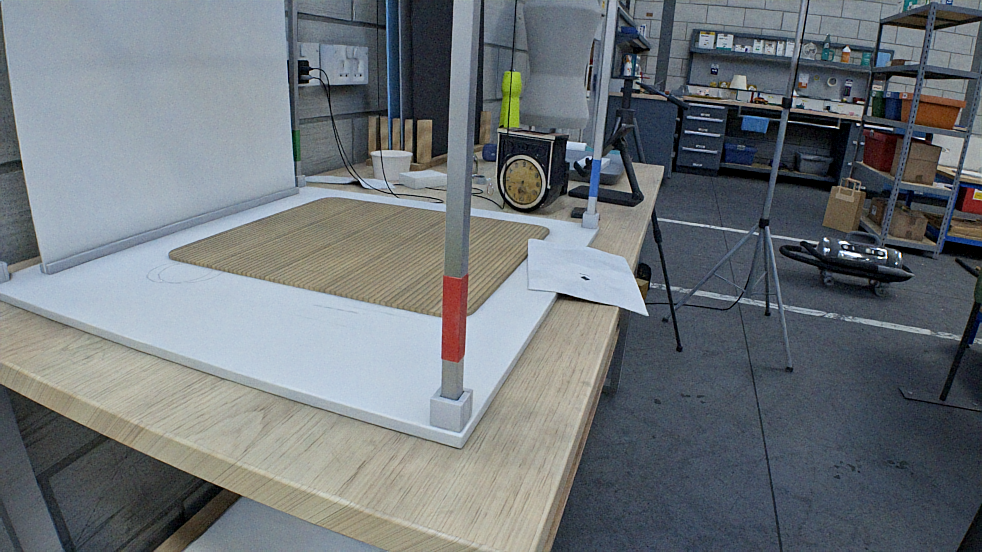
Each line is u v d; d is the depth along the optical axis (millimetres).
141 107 677
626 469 1523
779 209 4986
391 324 524
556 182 979
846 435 1700
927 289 3121
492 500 332
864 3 5872
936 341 2416
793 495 1433
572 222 919
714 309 2647
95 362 441
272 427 383
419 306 556
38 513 644
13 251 648
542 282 646
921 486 1459
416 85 1307
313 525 946
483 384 435
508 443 386
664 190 5432
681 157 6455
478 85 1689
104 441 827
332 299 570
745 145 6662
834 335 2431
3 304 527
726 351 2234
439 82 1425
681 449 1616
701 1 6468
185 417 384
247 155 880
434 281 623
